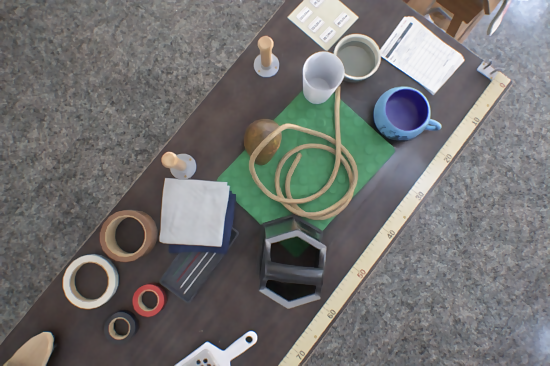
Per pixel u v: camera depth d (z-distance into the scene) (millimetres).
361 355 1613
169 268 789
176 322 795
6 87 1728
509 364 1612
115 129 1710
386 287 1643
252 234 815
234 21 1765
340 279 806
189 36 1757
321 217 804
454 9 1164
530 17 1774
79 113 1717
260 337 793
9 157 1694
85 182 1684
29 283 1638
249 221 818
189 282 801
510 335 1625
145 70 1739
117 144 1703
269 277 574
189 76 1737
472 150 1707
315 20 862
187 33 1758
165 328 794
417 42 857
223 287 803
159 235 814
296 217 800
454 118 843
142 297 800
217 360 778
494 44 1760
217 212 794
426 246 1662
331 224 818
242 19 1767
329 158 828
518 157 1705
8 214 1668
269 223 799
